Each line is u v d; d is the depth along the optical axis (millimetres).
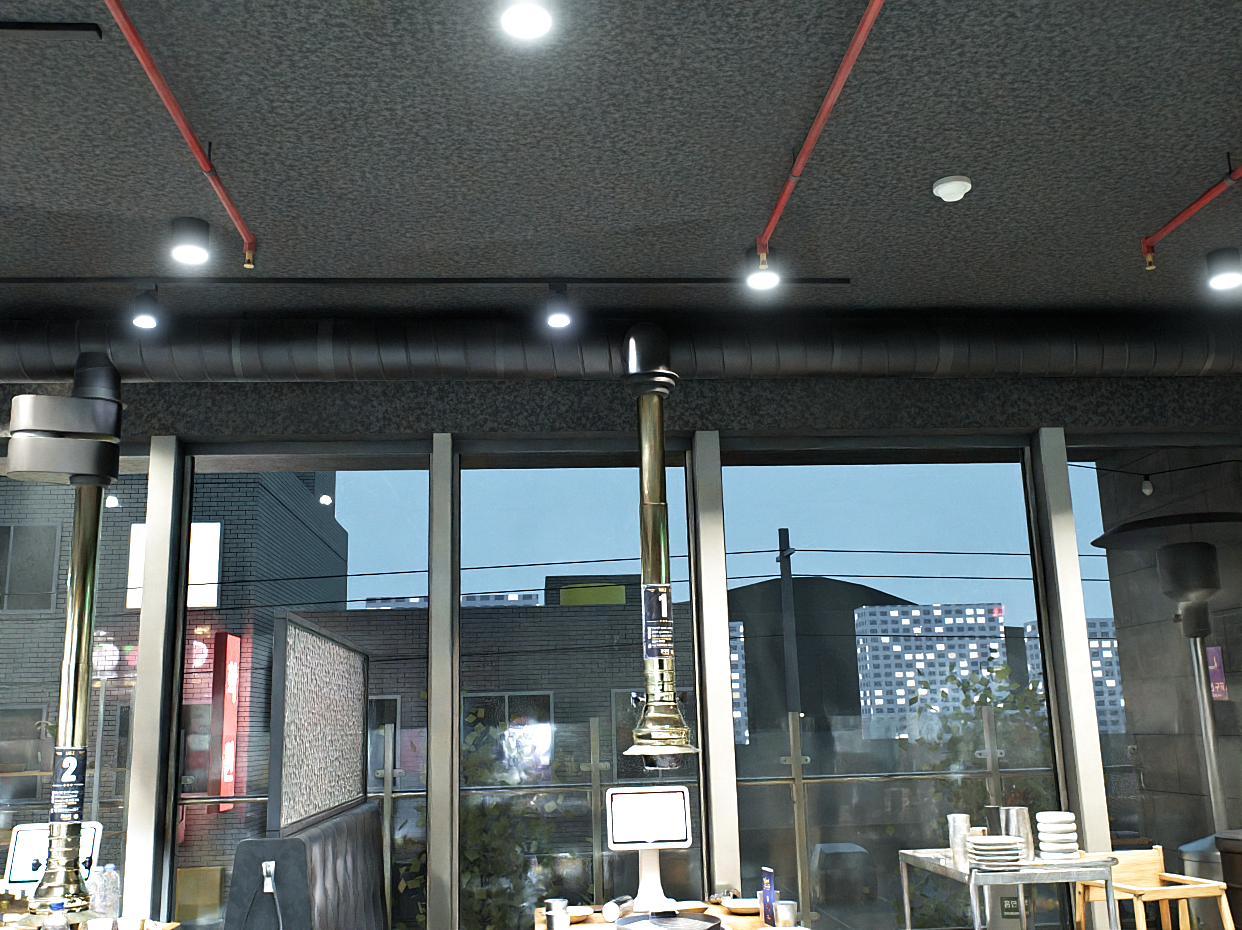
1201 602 5294
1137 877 4224
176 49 2595
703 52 2667
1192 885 3938
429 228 3553
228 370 4088
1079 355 4311
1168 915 4239
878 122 3003
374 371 4134
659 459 3858
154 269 3800
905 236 3717
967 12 2545
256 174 3181
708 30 2583
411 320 4171
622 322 4215
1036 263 3971
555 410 4616
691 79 2777
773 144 3101
